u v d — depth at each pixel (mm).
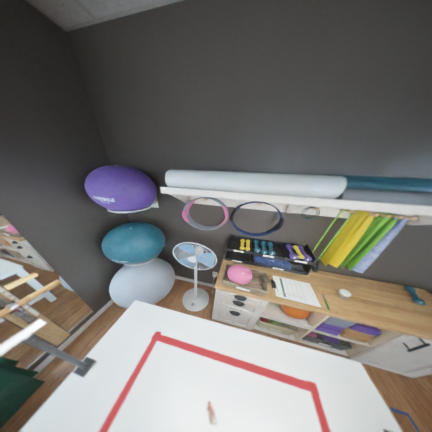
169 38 692
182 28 662
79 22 733
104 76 852
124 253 985
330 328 999
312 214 955
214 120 826
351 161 764
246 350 697
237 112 778
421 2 485
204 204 1159
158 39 704
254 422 496
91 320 1311
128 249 987
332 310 844
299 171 854
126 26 709
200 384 579
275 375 614
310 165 822
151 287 1227
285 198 641
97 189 784
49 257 920
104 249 1009
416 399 938
